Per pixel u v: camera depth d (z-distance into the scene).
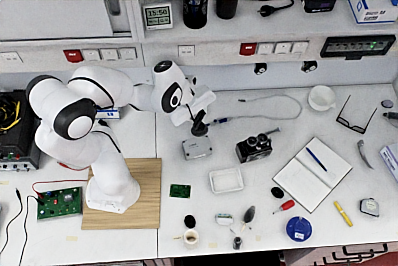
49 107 0.902
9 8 1.013
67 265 1.421
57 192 1.518
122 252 1.433
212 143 1.668
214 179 1.584
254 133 1.698
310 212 1.523
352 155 1.659
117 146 1.239
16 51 1.199
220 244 1.458
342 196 1.566
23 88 1.671
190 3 1.106
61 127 0.887
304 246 1.463
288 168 1.608
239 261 1.751
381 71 1.759
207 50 1.264
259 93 1.805
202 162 1.622
